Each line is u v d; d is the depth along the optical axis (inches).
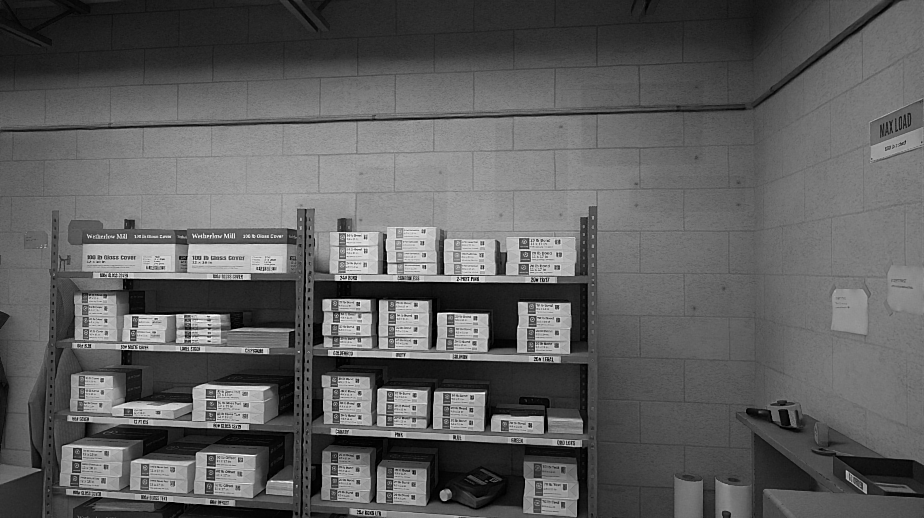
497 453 112.38
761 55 103.59
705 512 106.70
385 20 117.87
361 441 104.21
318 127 119.31
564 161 112.02
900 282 63.14
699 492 100.29
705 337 107.50
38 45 117.13
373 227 117.10
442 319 95.89
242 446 104.41
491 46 114.63
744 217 107.08
